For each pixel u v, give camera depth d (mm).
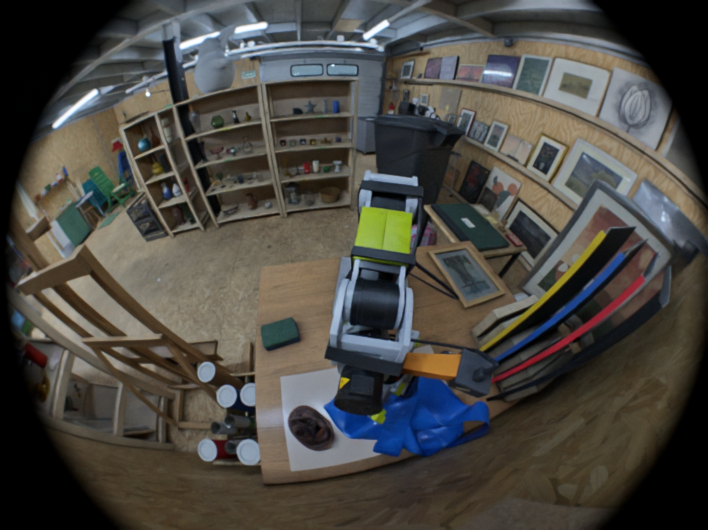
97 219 2460
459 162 2833
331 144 1946
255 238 2092
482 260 767
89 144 1803
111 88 1221
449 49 2091
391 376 275
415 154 1472
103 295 1360
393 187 257
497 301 629
